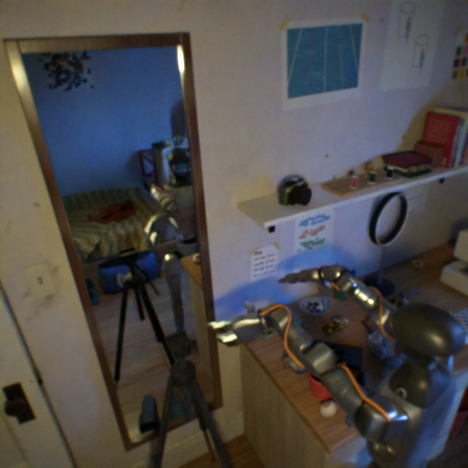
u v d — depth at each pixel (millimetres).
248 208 1352
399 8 1397
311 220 1622
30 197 1067
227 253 1480
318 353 944
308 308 1698
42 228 1116
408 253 2072
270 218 1274
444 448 1891
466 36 1616
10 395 1115
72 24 953
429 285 1832
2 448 1197
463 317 1623
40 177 1059
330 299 1763
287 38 1238
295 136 1409
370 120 1552
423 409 822
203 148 1255
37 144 998
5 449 1204
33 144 996
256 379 1610
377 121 1572
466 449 1883
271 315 1052
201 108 1197
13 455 1227
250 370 1648
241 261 1531
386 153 1674
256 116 1300
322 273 1218
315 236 1672
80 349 1342
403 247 2027
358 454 1345
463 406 1929
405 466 886
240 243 1491
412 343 795
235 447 1932
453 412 1637
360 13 1330
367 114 1531
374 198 1757
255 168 1383
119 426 1542
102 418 1519
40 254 1144
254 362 1579
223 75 1188
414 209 1931
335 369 921
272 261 1610
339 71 1383
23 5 894
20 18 901
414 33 1476
